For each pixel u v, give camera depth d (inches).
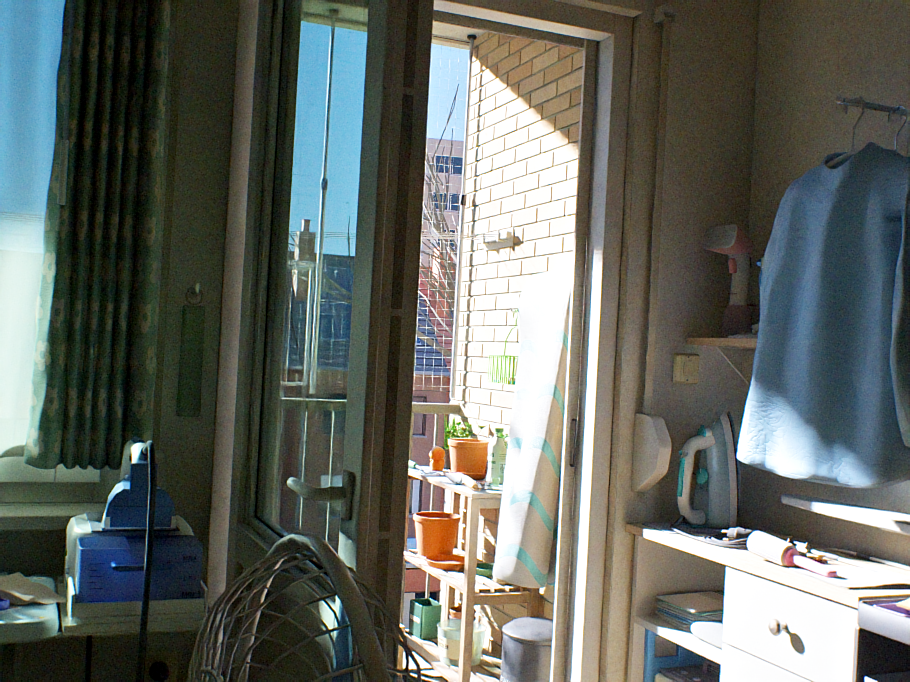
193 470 87.12
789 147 103.65
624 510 103.40
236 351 89.60
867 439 75.95
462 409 168.45
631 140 103.74
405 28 56.54
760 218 107.23
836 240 79.47
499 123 161.48
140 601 65.90
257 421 85.12
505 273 155.92
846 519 86.68
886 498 89.57
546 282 128.95
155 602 66.24
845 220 79.24
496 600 136.60
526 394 131.07
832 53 98.65
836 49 98.18
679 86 105.42
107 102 77.23
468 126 169.74
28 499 83.28
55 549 82.99
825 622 77.24
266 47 85.70
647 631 102.50
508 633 123.68
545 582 120.28
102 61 78.30
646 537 99.34
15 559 81.85
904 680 73.35
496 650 151.79
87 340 78.87
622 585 103.40
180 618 66.85
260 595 20.67
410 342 56.85
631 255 103.41
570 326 106.47
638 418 103.05
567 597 106.44
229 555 87.26
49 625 64.00
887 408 74.50
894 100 91.14
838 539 94.56
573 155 138.17
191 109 86.76
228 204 88.04
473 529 134.97
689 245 106.07
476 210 167.47
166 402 86.22
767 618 83.23
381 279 55.20
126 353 80.36
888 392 74.46
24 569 82.11
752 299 107.73
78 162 79.17
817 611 78.08
